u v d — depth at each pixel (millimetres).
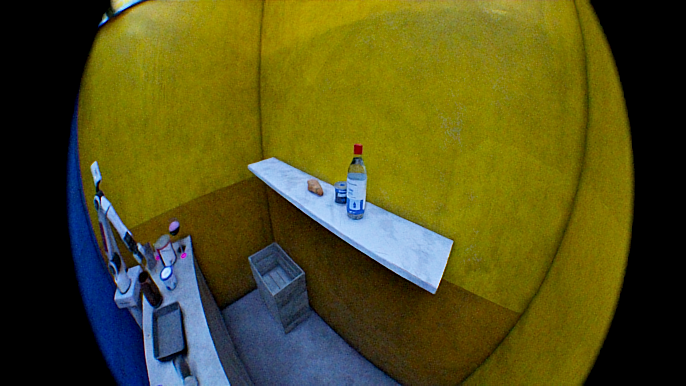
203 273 1234
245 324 1372
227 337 1042
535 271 367
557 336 133
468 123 482
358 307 1108
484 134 453
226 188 1341
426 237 624
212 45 910
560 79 204
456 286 618
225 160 1285
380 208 799
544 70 244
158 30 465
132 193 600
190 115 945
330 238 1119
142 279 448
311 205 796
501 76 363
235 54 1095
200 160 1099
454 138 527
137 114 543
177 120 862
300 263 1540
